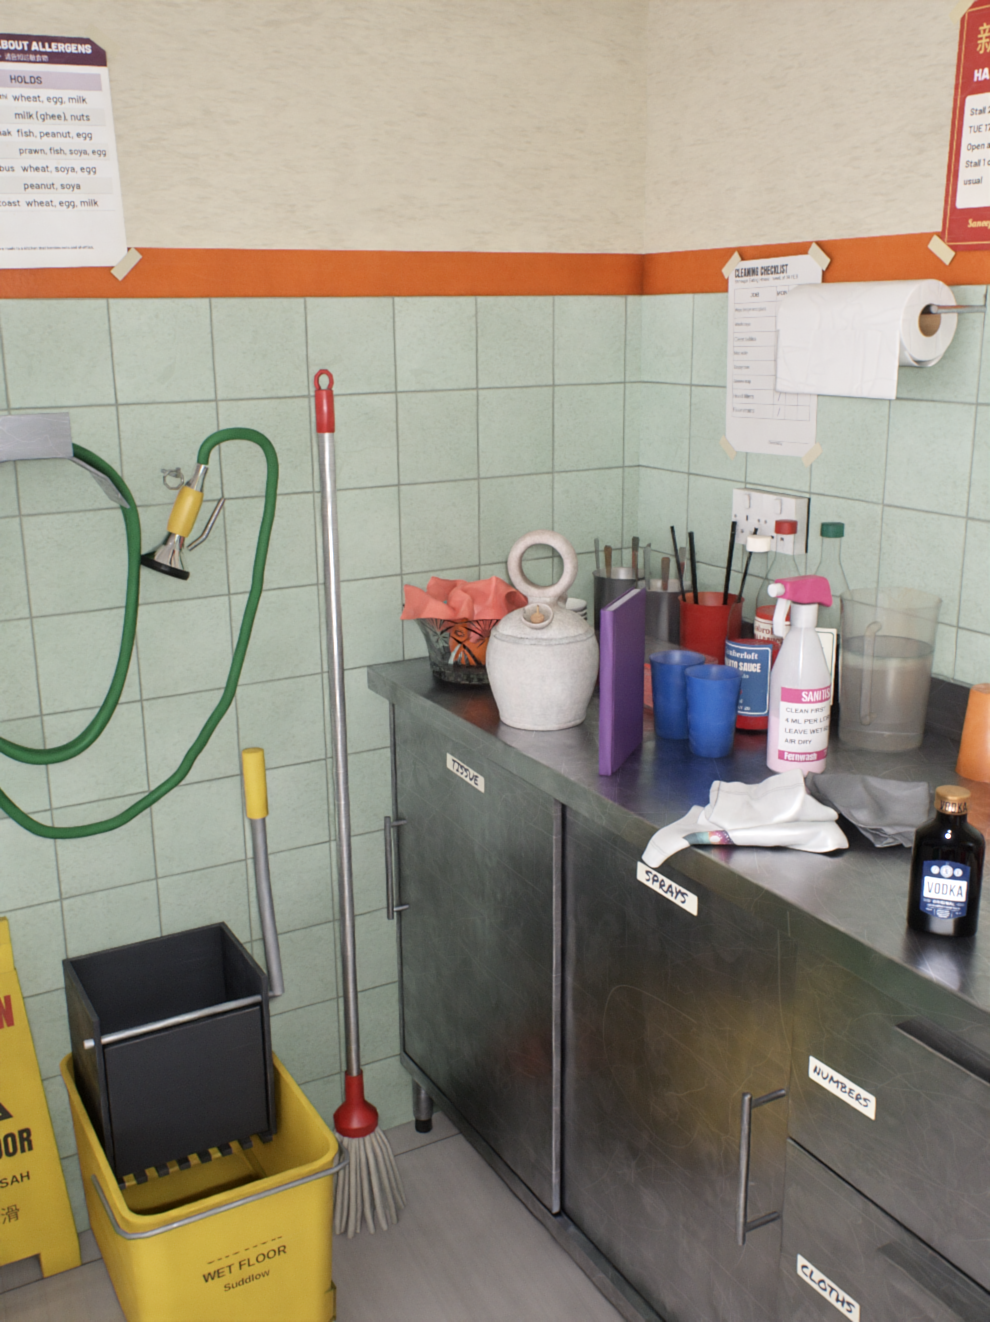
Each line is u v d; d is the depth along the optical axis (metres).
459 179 2.062
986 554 1.699
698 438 2.190
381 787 2.236
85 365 1.843
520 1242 2.112
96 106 1.776
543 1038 1.882
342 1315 1.962
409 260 2.051
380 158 1.991
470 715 1.897
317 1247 1.790
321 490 1.863
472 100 2.043
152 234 1.852
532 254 2.155
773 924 1.318
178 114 1.833
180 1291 1.696
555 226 2.164
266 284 1.948
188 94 1.834
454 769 2.019
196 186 1.867
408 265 2.052
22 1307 1.986
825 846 1.401
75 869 2.001
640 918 1.644
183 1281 1.694
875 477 1.852
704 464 2.186
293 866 2.186
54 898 1.995
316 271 1.981
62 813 1.971
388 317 2.050
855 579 1.914
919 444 1.773
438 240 2.067
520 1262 2.067
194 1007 2.077
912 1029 1.172
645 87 2.189
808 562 1.997
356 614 2.139
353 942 2.048
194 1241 1.686
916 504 1.792
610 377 2.278
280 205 1.932
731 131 2.023
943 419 1.731
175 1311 1.700
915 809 1.465
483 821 1.957
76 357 1.834
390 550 2.143
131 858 2.042
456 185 2.062
